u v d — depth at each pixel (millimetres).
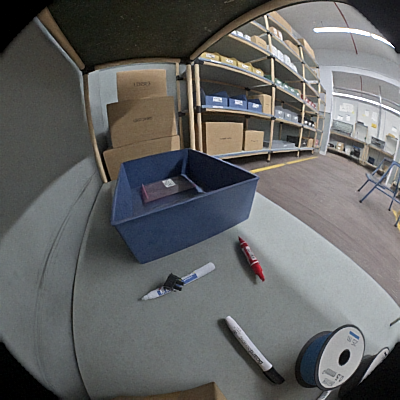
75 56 148
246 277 198
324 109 1746
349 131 2135
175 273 213
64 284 147
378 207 499
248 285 184
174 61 448
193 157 529
